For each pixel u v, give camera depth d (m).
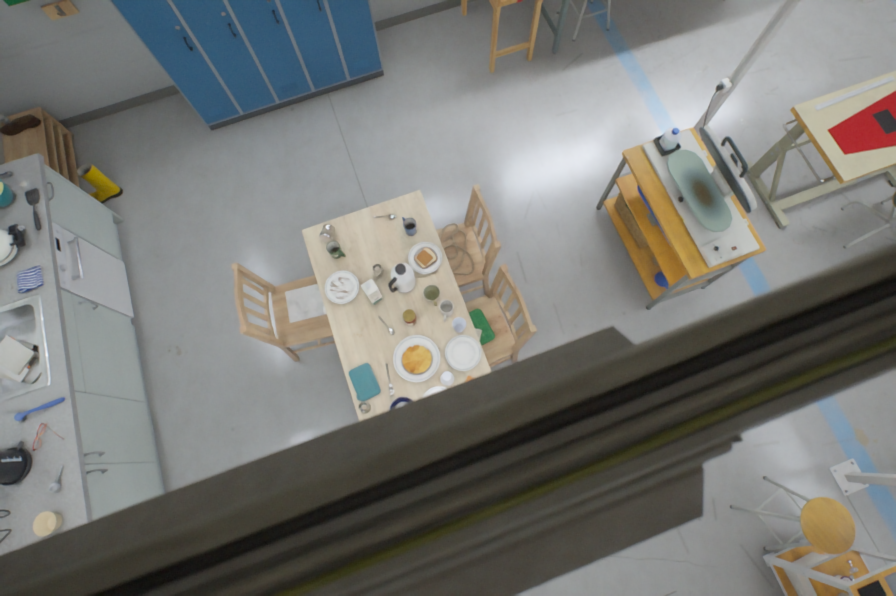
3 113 3.916
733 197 3.107
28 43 3.506
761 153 4.055
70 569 0.437
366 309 2.956
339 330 2.921
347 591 0.453
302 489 0.449
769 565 3.111
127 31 3.680
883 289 0.508
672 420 0.492
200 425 3.496
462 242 3.378
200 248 3.893
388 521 0.458
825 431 3.411
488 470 0.480
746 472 3.343
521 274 3.784
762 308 0.494
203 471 3.405
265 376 3.590
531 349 3.615
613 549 0.584
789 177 3.987
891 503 3.270
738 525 3.248
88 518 2.493
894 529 3.224
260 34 3.516
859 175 3.115
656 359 0.481
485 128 4.167
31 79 3.749
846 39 4.377
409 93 4.283
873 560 3.174
